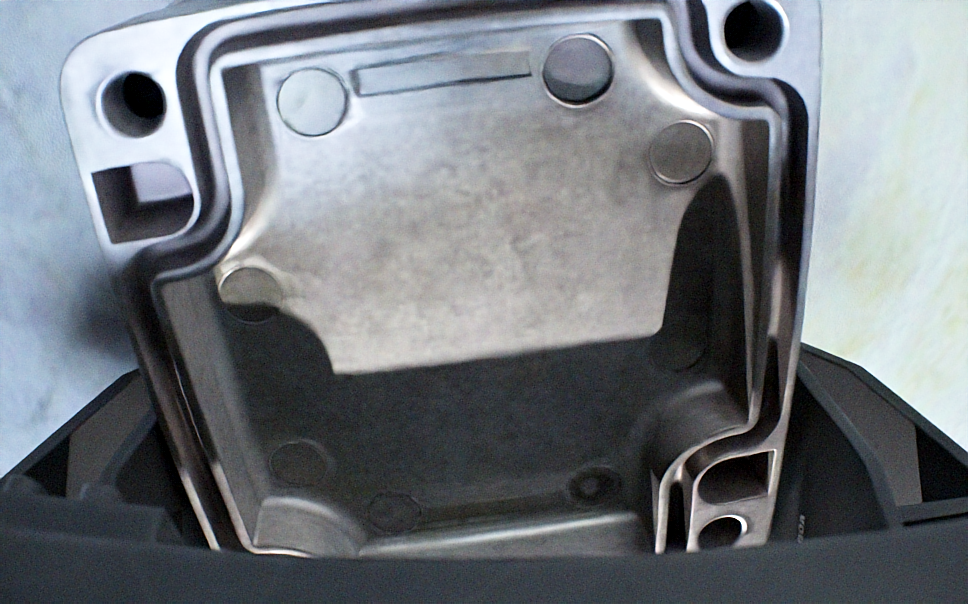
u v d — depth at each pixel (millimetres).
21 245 131
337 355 101
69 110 74
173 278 84
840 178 141
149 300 90
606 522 118
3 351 140
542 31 85
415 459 110
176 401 96
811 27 78
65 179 126
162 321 86
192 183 80
